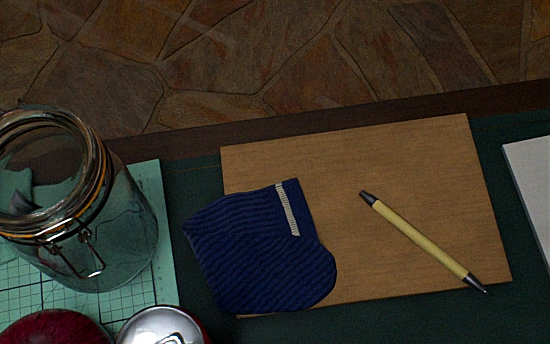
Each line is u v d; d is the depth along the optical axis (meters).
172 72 1.617
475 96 0.645
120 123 1.567
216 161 0.635
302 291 0.566
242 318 0.571
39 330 0.515
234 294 0.566
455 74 1.557
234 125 0.651
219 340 0.564
